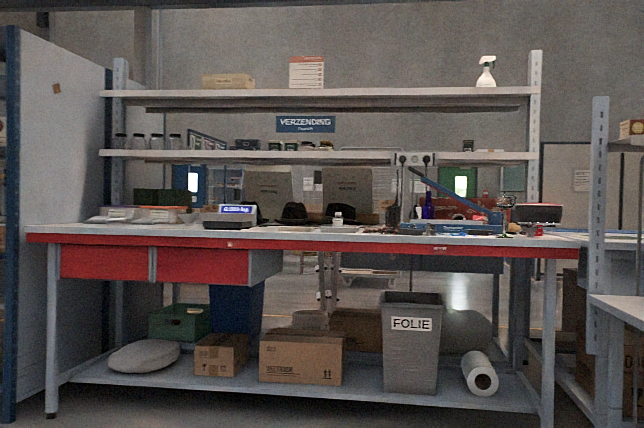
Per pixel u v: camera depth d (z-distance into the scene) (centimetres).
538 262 834.3
